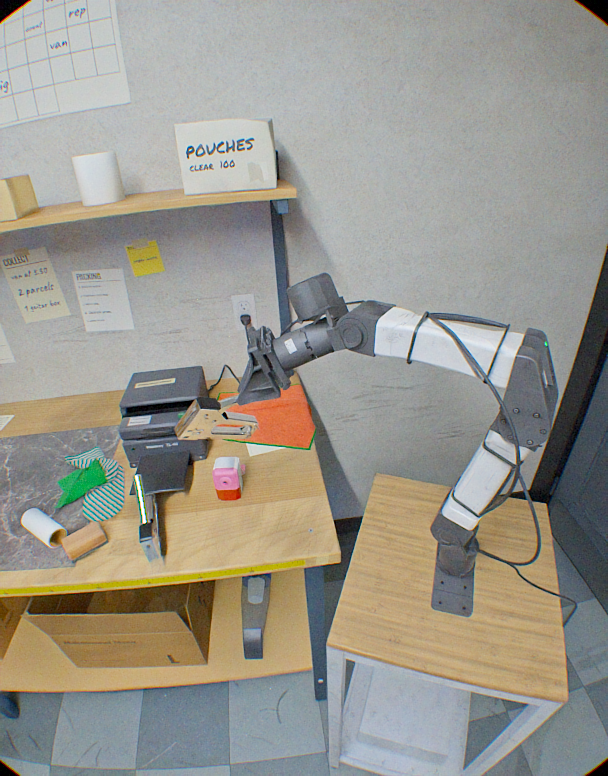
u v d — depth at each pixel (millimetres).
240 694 1316
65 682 1170
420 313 1339
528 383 459
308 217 1135
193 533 826
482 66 968
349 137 1036
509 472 538
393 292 1288
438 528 669
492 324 517
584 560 1559
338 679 701
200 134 771
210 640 1298
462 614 650
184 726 1228
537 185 1155
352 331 570
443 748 953
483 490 592
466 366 515
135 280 1165
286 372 660
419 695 1077
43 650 1257
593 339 1394
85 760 1114
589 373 1434
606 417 1400
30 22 775
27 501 912
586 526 1544
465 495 615
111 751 1149
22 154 945
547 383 507
